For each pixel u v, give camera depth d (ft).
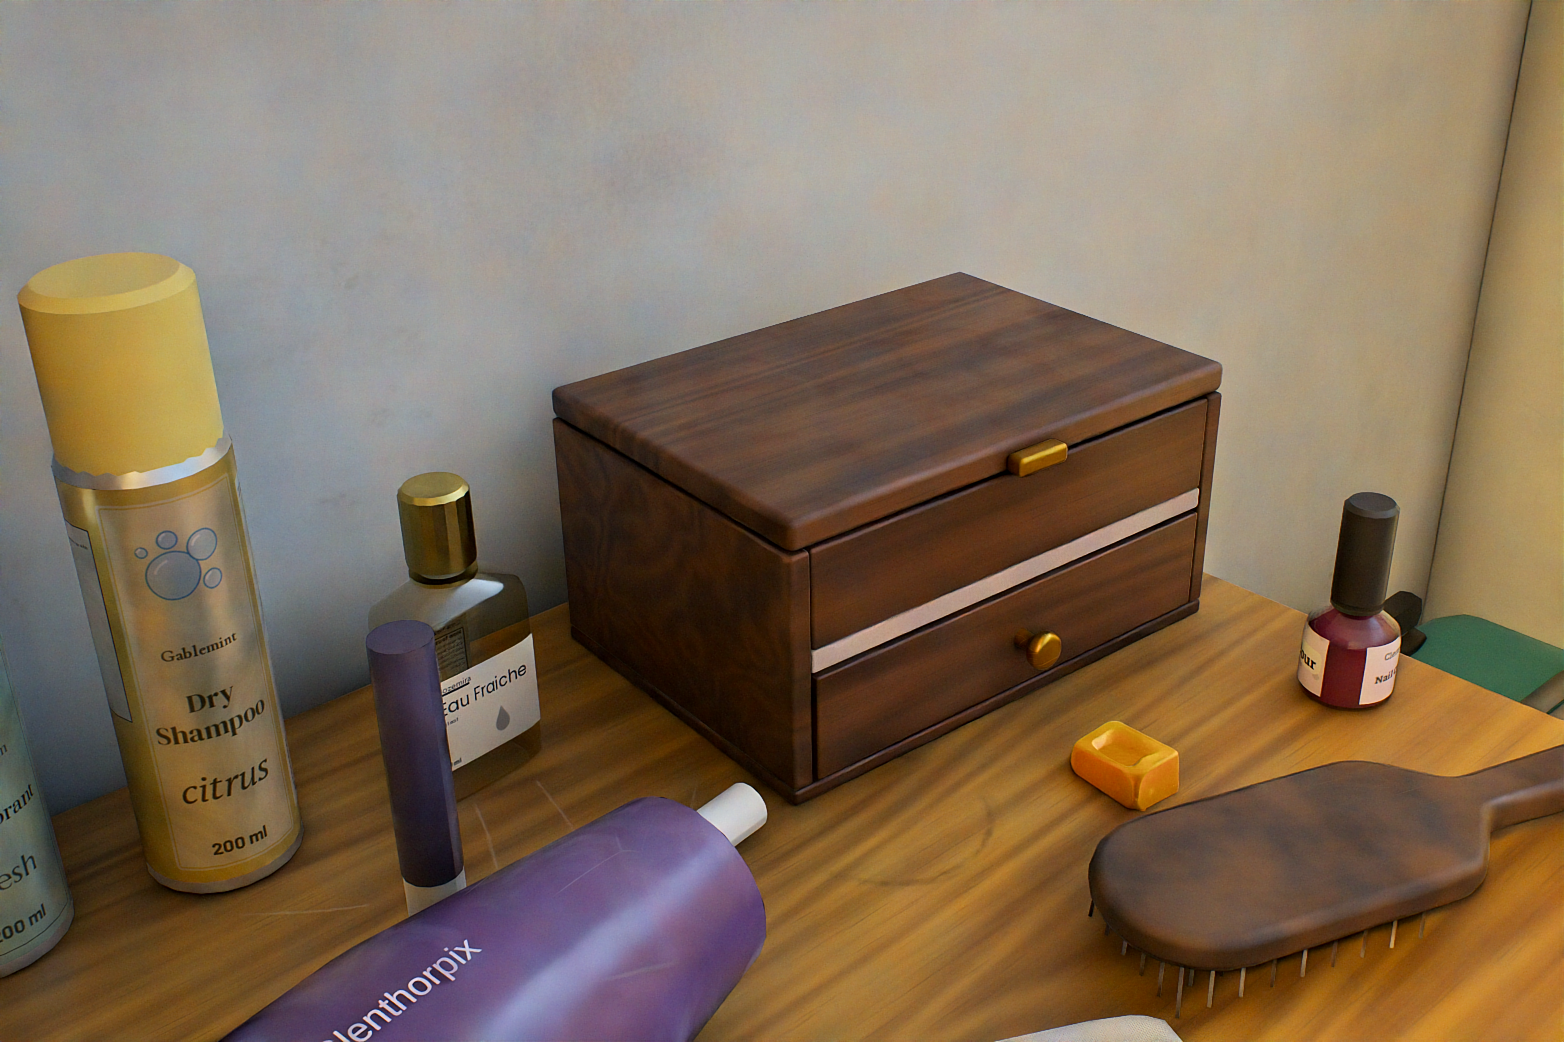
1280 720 1.913
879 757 1.840
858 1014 1.509
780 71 2.217
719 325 2.293
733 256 2.269
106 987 1.561
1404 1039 1.468
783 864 1.701
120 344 1.417
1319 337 3.407
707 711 1.876
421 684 1.347
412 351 1.979
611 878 1.320
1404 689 1.965
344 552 2.008
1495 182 3.703
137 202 1.703
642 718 1.944
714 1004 1.365
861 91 2.327
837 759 1.792
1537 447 3.840
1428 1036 1.471
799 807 1.786
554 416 2.154
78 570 1.537
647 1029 1.271
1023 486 1.829
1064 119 2.640
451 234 1.962
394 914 1.645
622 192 2.108
